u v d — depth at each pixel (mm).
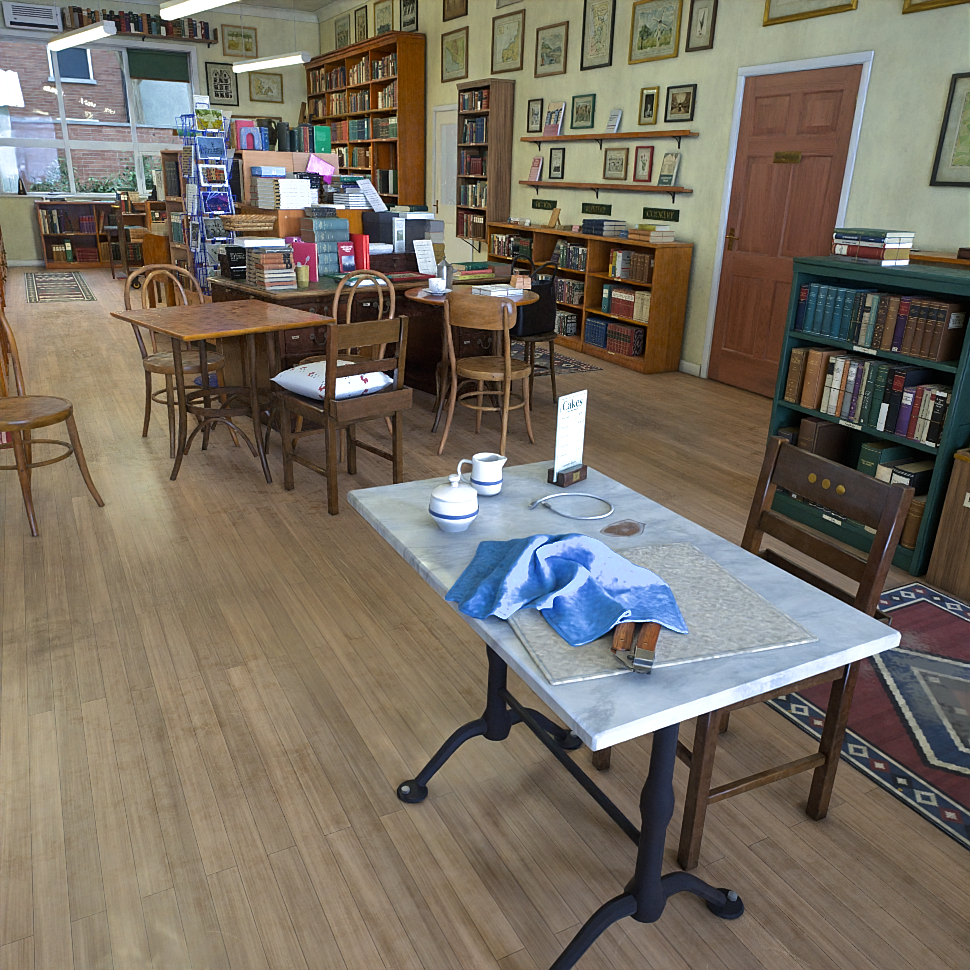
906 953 1593
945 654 2606
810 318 3406
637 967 1550
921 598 2955
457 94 8908
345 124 11051
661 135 6074
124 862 1750
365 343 3364
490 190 8121
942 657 2589
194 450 4292
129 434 4517
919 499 3108
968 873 1783
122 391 5364
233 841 1813
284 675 2411
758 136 5414
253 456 4228
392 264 5235
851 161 4820
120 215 9374
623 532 1657
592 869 1766
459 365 4269
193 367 4091
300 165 5680
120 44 11261
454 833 1852
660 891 1519
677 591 1418
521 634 1272
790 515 3641
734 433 4840
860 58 4678
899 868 1791
